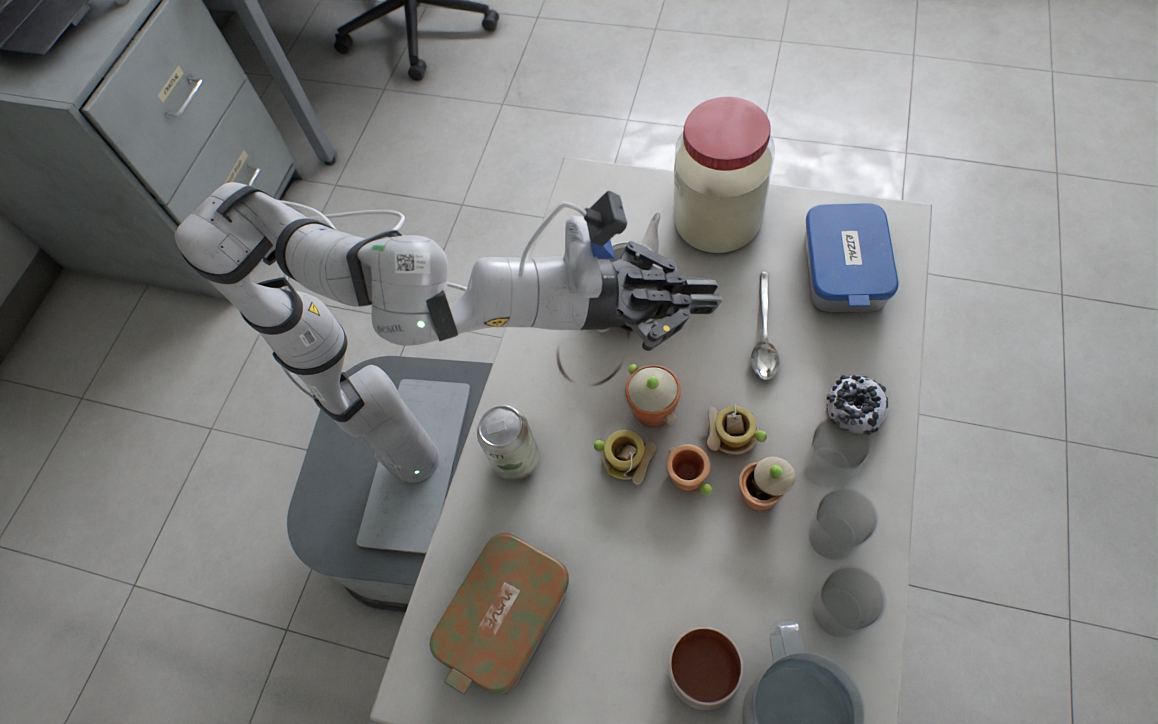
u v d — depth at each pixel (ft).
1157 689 4.900
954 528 5.489
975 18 7.896
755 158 3.428
